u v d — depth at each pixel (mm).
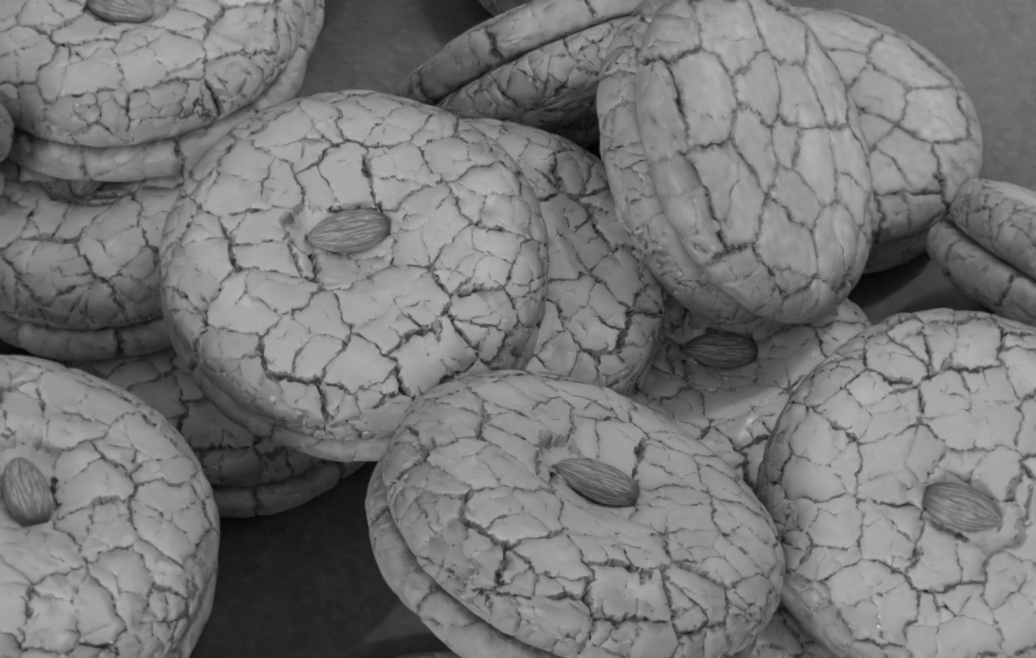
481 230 596
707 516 554
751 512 565
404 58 774
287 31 636
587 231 636
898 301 723
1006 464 583
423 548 524
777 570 553
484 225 598
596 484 551
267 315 580
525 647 520
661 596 523
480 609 516
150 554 522
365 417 575
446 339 581
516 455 546
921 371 588
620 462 564
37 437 541
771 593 547
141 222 626
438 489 529
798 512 580
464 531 521
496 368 586
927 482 584
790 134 651
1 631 498
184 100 616
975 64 797
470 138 612
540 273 597
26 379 553
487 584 514
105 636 506
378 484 553
